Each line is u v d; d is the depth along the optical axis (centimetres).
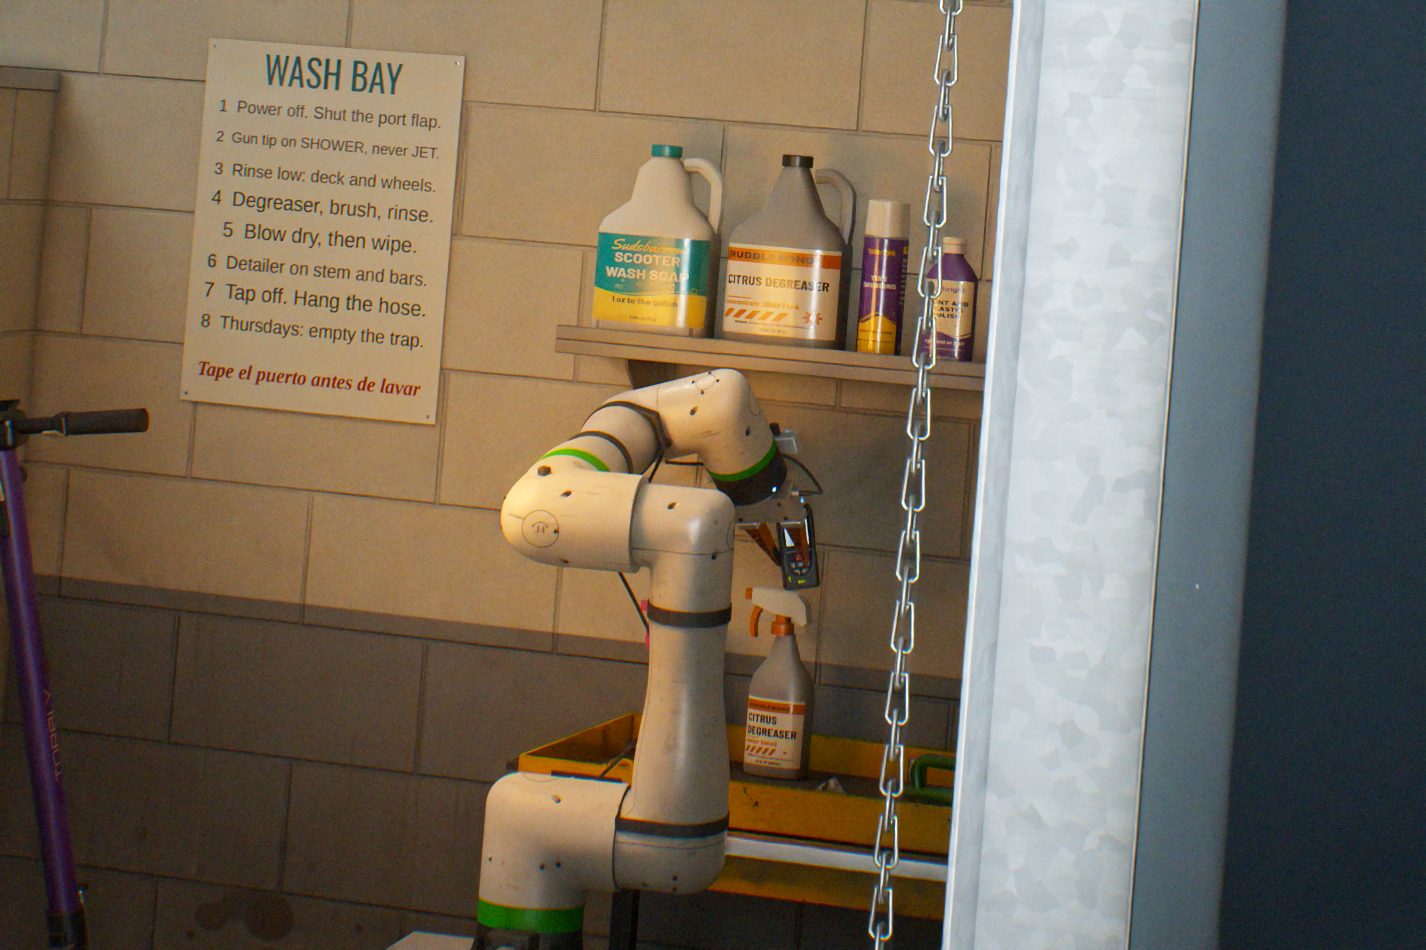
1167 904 248.6
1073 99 261.1
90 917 603.7
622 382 585.7
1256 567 248.3
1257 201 249.5
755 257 563.5
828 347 561.2
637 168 587.0
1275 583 247.9
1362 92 248.1
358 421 596.6
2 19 616.2
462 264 593.5
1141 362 259.0
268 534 599.5
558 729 585.3
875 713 572.5
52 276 611.5
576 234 588.9
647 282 567.4
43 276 611.9
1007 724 260.0
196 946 598.8
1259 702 247.8
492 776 587.6
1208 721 248.5
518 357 590.3
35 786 538.6
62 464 609.3
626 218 569.5
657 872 495.8
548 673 586.2
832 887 520.8
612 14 589.3
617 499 493.5
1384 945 244.8
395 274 595.8
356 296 597.3
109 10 611.4
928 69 575.8
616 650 583.5
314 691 595.9
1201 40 251.1
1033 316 261.1
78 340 609.7
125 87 609.9
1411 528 245.8
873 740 572.4
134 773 603.1
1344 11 248.7
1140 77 260.0
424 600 592.2
